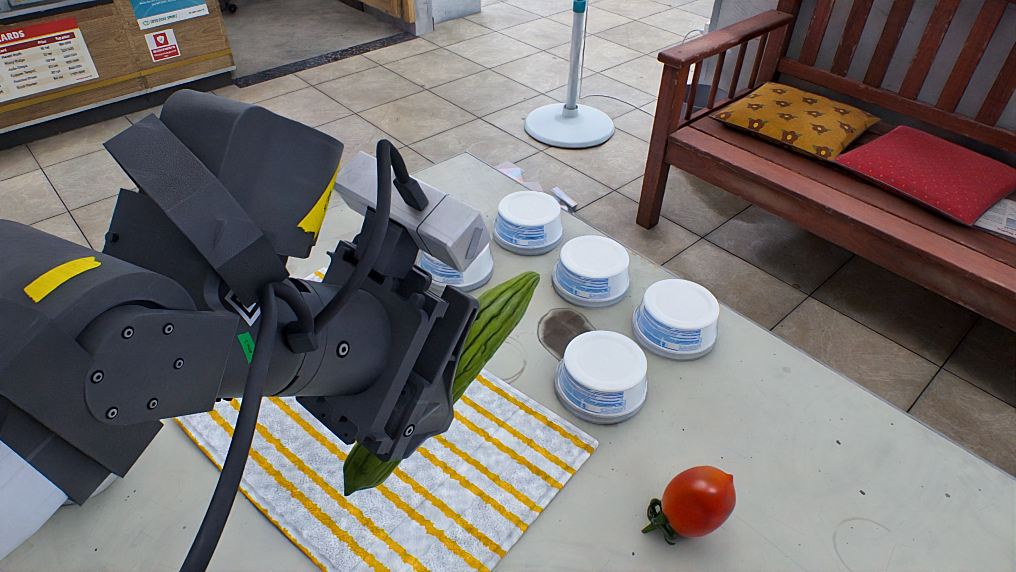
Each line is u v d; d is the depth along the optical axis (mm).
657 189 2105
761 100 2028
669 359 749
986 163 1741
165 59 2798
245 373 254
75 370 167
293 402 688
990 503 611
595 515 597
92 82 2649
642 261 891
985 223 1625
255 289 240
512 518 589
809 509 605
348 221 953
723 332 786
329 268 353
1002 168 1734
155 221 229
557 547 573
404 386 339
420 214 308
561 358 749
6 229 196
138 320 182
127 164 221
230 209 223
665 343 742
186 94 235
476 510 595
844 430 676
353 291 262
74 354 165
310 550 563
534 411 684
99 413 178
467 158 1101
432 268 822
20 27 2392
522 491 611
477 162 1091
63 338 160
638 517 596
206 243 219
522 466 632
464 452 643
